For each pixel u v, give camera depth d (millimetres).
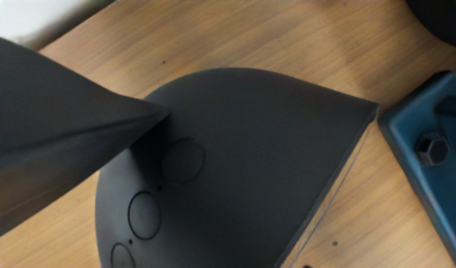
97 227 58
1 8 118
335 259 150
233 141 59
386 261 155
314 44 165
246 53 157
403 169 158
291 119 65
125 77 143
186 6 155
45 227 122
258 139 59
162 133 61
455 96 146
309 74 162
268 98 72
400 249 158
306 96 76
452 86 157
